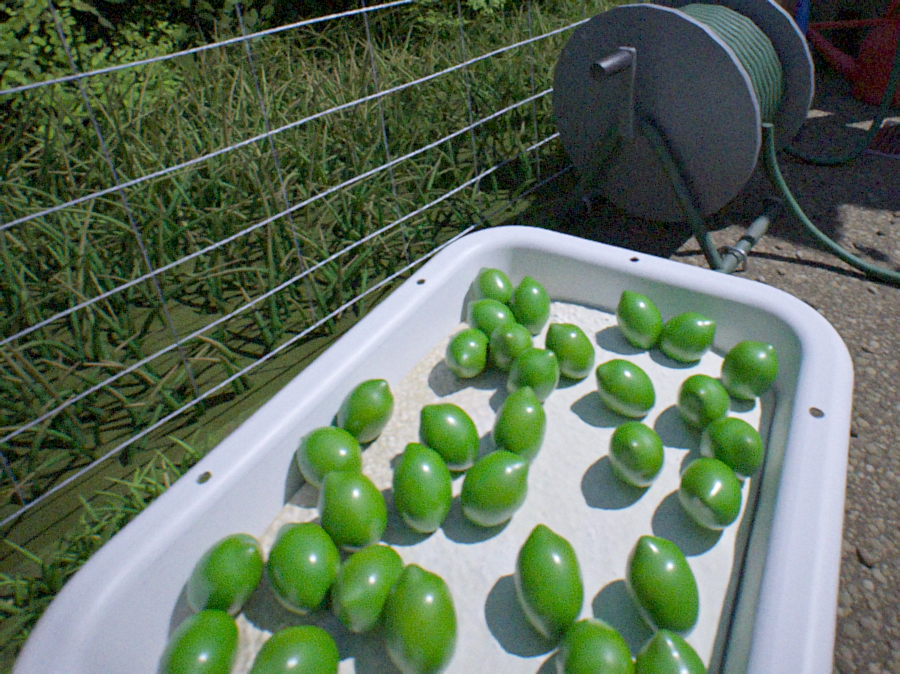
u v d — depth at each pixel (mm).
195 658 363
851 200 1050
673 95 836
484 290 686
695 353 598
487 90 1720
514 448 492
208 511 450
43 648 363
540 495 483
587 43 903
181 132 1233
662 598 374
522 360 556
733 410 557
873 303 805
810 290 837
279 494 497
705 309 639
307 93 1332
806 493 421
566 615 379
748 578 408
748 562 425
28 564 557
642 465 459
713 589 414
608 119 926
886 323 769
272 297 810
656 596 375
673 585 377
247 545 420
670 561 385
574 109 964
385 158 1174
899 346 731
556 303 718
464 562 439
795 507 412
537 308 648
